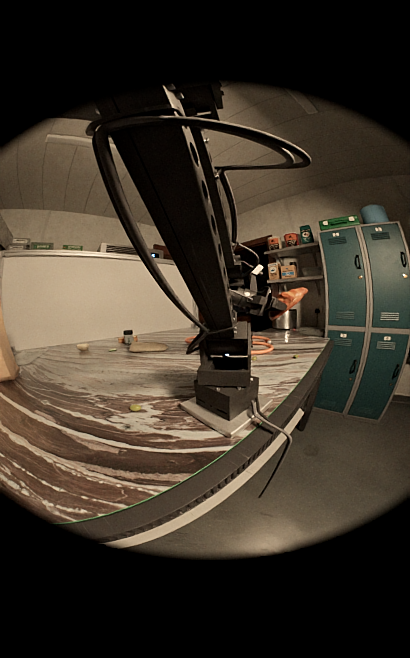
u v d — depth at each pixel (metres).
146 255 0.083
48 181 0.631
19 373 0.349
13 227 0.831
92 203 1.206
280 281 1.386
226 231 0.223
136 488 0.092
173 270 1.407
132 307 1.179
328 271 0.932
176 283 1.441
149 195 0.062
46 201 0.890
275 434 0.210
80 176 0.737
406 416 0.611
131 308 1.174
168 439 0.191
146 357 0.630
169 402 0.305
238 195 1.380
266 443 0.187
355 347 0.860
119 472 0.113
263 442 0.179
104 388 0.348
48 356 0.575
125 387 0.364
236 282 0.404
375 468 0.327
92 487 0.077
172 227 0.082
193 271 0.118
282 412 0.249
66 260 0.809
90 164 0.632
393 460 0.311
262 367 0.484
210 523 0.229
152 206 0.068
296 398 0.290
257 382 0.266
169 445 0.178
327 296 0.969
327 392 0.999
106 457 0.135
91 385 0.356
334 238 0.840
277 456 0.672
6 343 0.311
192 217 0.075
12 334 0.604
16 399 0.211
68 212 1.223
